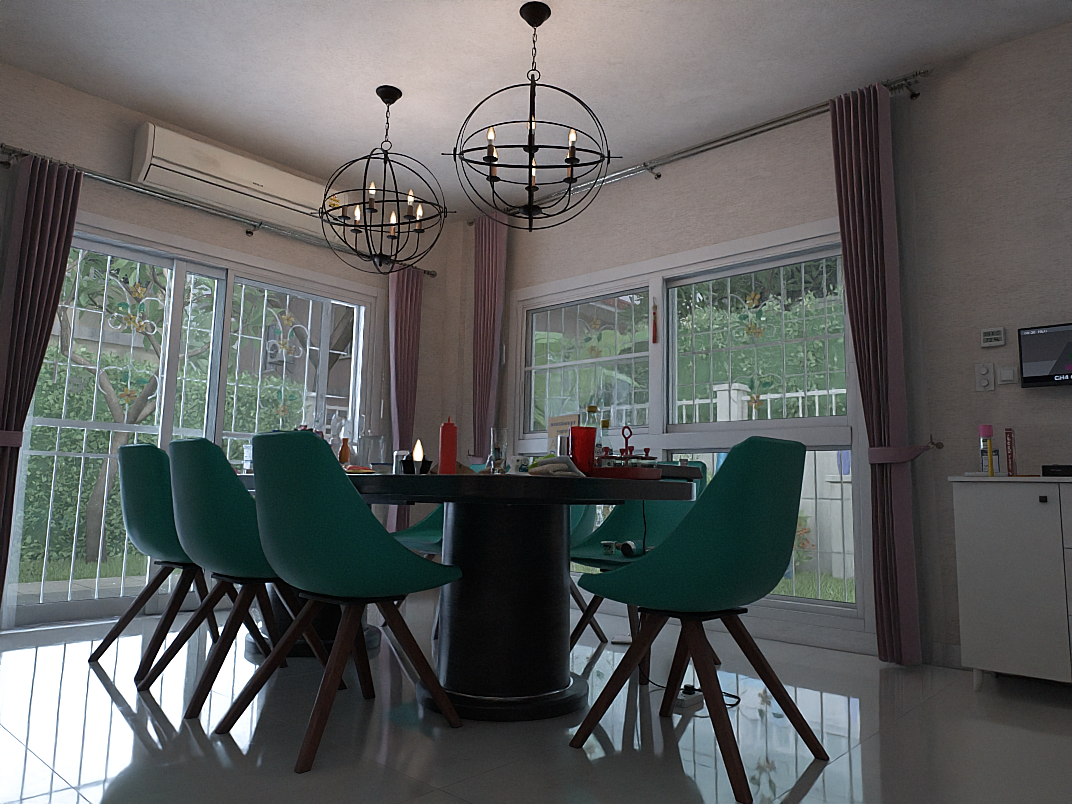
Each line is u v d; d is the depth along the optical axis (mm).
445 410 5511
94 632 3535
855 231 3459
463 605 2447
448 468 2340
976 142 3344
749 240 4038
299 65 3606
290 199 4512
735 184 4148
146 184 4002
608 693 2076
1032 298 3133
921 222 3464
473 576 2443
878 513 3249
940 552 3261
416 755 1991
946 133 3434
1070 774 1956
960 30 3228
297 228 4648
